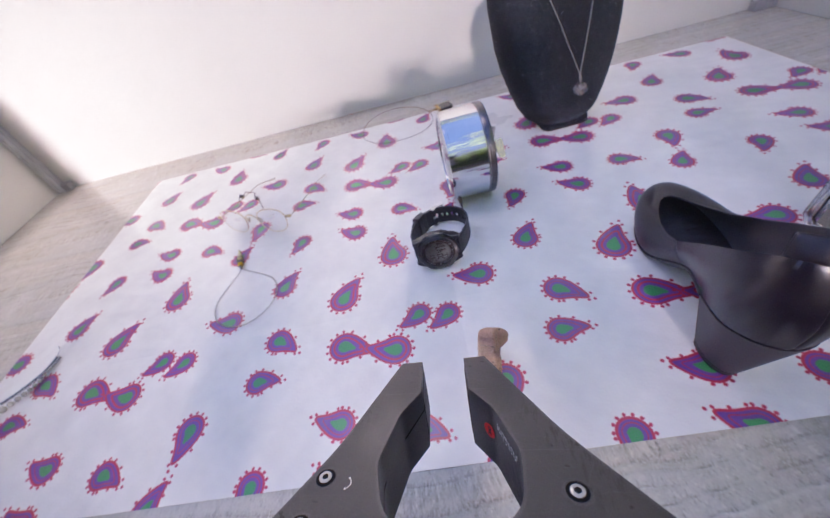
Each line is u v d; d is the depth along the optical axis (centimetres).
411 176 55.4
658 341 29.3
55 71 69.2
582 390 28.0
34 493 32.7
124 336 44.8
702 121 48.3
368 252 45.3
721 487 22.3
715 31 66.3
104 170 84.7
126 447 33.8
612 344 30.0
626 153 47.3
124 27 64.8
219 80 72.3
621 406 26.6
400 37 69.0
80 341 46.1
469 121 40.3
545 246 39.2
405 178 55.4
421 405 12.9
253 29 66.4
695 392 26.2
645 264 34.7
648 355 28.7
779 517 20.8
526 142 54.6
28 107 73.5
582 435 25.9
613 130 51.6
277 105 76.6
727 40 62.6
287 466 29.2
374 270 42.8
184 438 33.1
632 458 24.4
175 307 46.5
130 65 69.3
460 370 31.5
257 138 81.7
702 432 24.4
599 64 49.5
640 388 27.2
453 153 40.4
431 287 38.9
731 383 26.0
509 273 37.8
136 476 31.6
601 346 30.1
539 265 37.6
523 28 46.7
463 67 73.6
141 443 33.7
